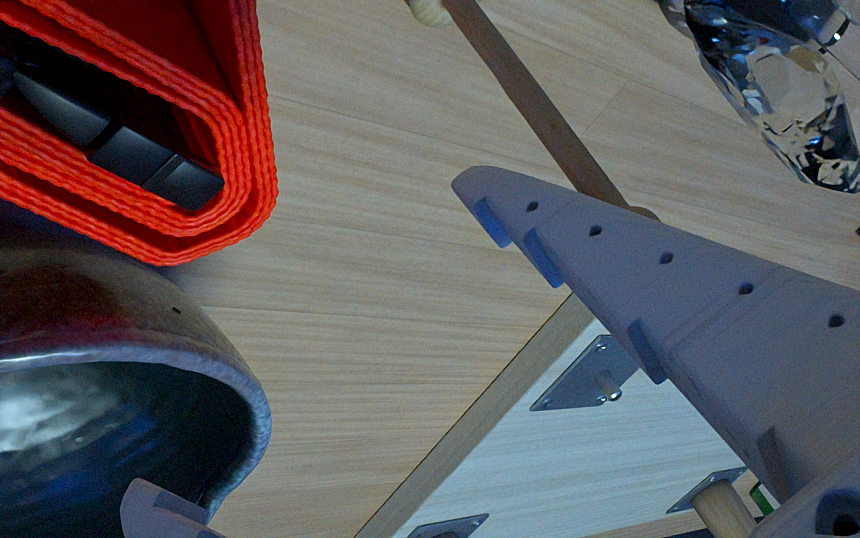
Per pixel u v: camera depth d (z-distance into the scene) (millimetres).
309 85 258
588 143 339
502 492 530
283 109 260
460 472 478
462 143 307
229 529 449
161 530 120
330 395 395
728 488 729
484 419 459
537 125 195
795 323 95
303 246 310
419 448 478
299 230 303
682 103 347
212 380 262
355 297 347
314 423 407
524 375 441
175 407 278
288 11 236
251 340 338
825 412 88
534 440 491
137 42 157
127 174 171
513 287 395
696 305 102
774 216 458
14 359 179
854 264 560
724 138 380
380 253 333
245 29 162
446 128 297
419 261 348
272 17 235
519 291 400
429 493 486
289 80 253
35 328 185
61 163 167
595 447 544
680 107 348
